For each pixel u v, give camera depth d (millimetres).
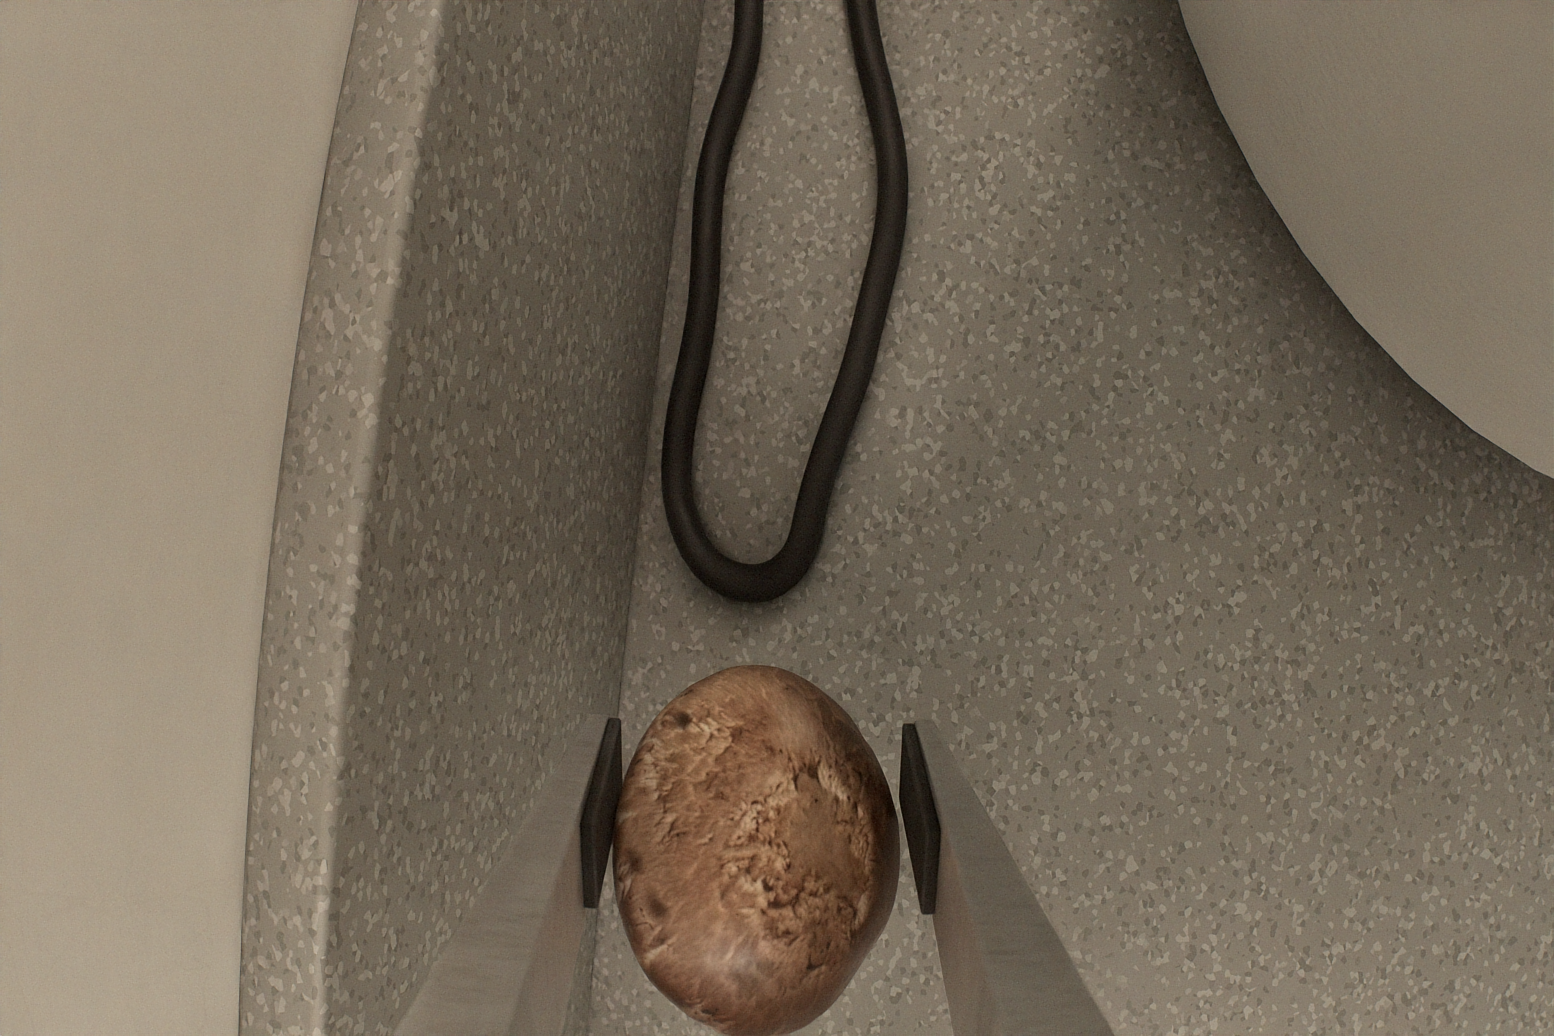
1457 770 198
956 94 242
